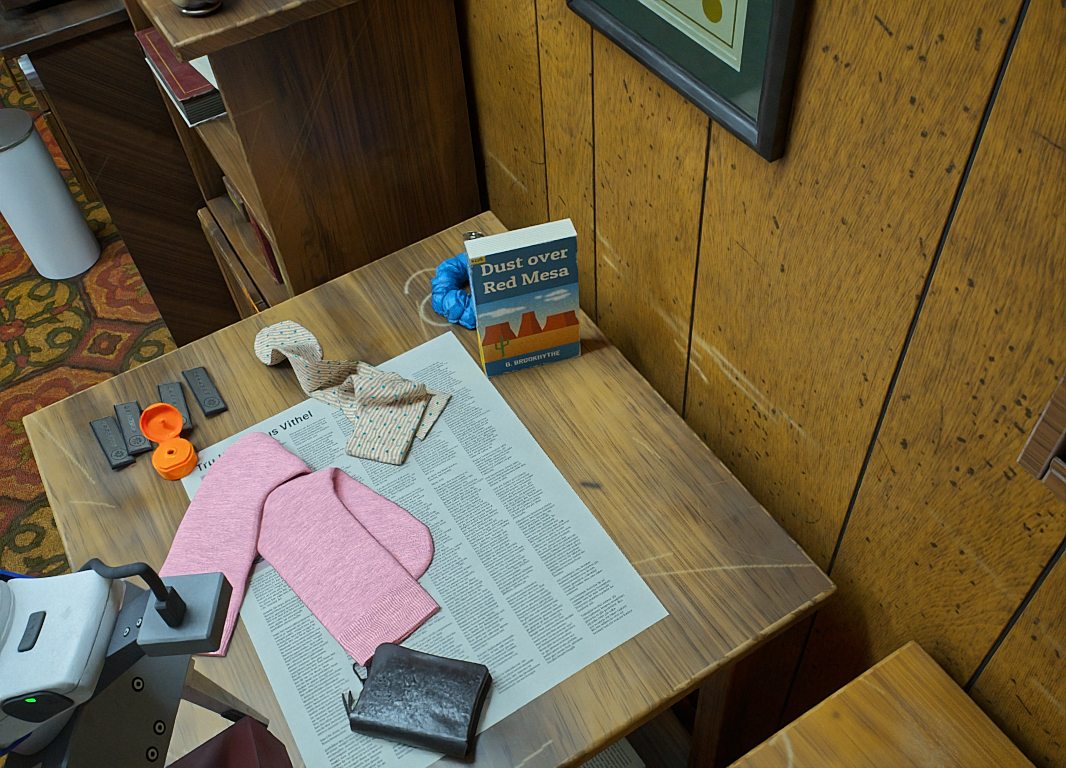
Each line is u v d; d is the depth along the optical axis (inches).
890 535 32.39
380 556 35.80
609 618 34.22
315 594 35.35
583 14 33.61
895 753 30.31
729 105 28.98
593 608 34.50
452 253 47.05
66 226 89.24
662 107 33.10
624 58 33.88
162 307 76.14
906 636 34.35
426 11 42.76
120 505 38.88
